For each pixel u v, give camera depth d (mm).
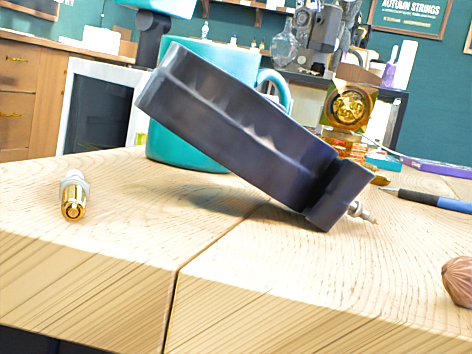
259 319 305
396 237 489
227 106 428
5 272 325
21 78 3590
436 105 5837
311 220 450
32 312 326
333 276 347
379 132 4129
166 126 438
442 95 5817
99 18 5458
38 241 320
